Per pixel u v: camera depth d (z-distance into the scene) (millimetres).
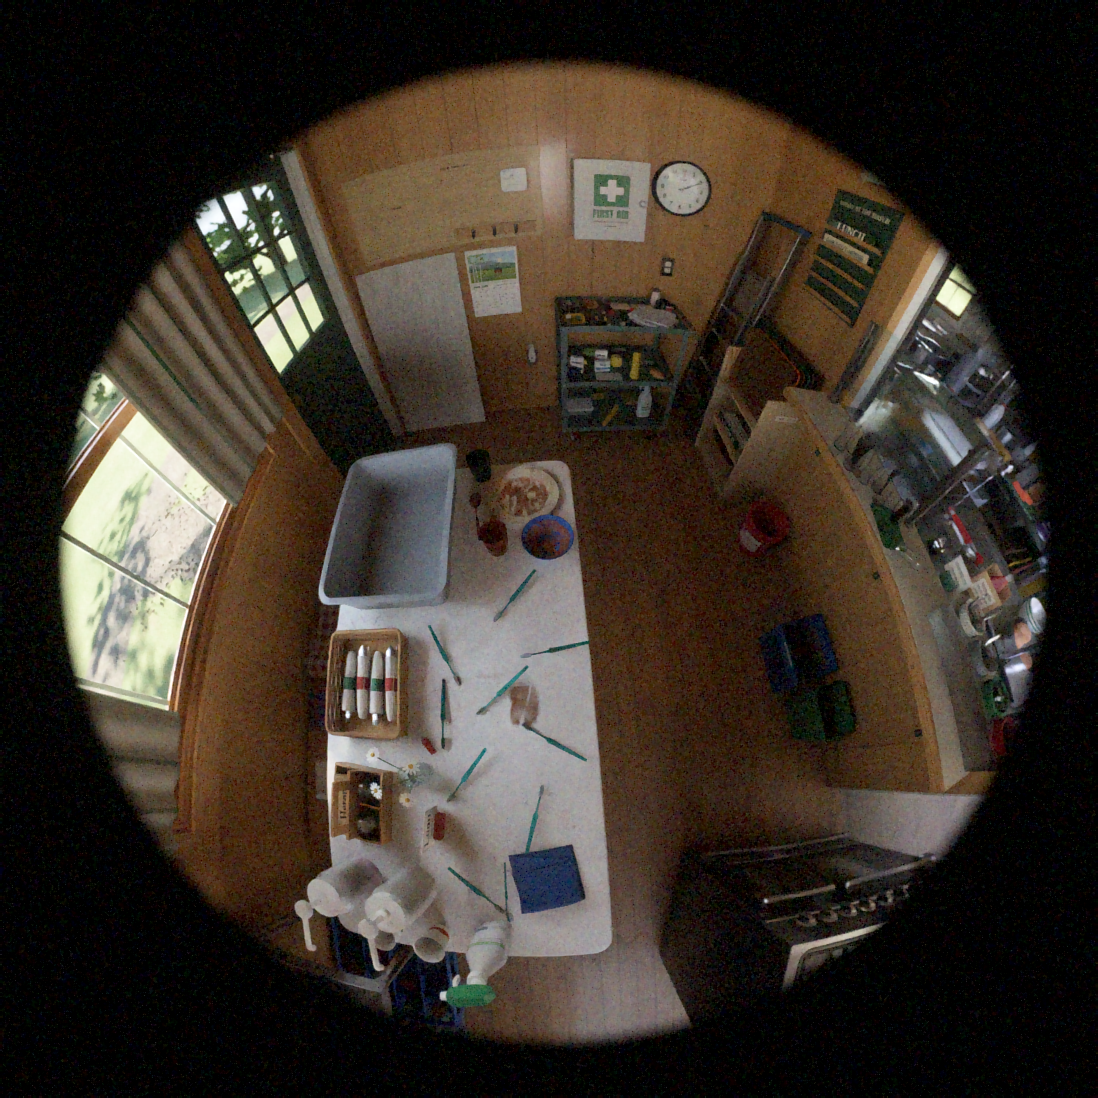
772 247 1235
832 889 534
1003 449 1140
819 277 982
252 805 680
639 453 2218
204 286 487
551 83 654
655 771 1352
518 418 2409
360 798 674
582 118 806
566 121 820
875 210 572
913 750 762
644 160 985
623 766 1373
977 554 769
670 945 838
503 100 713
